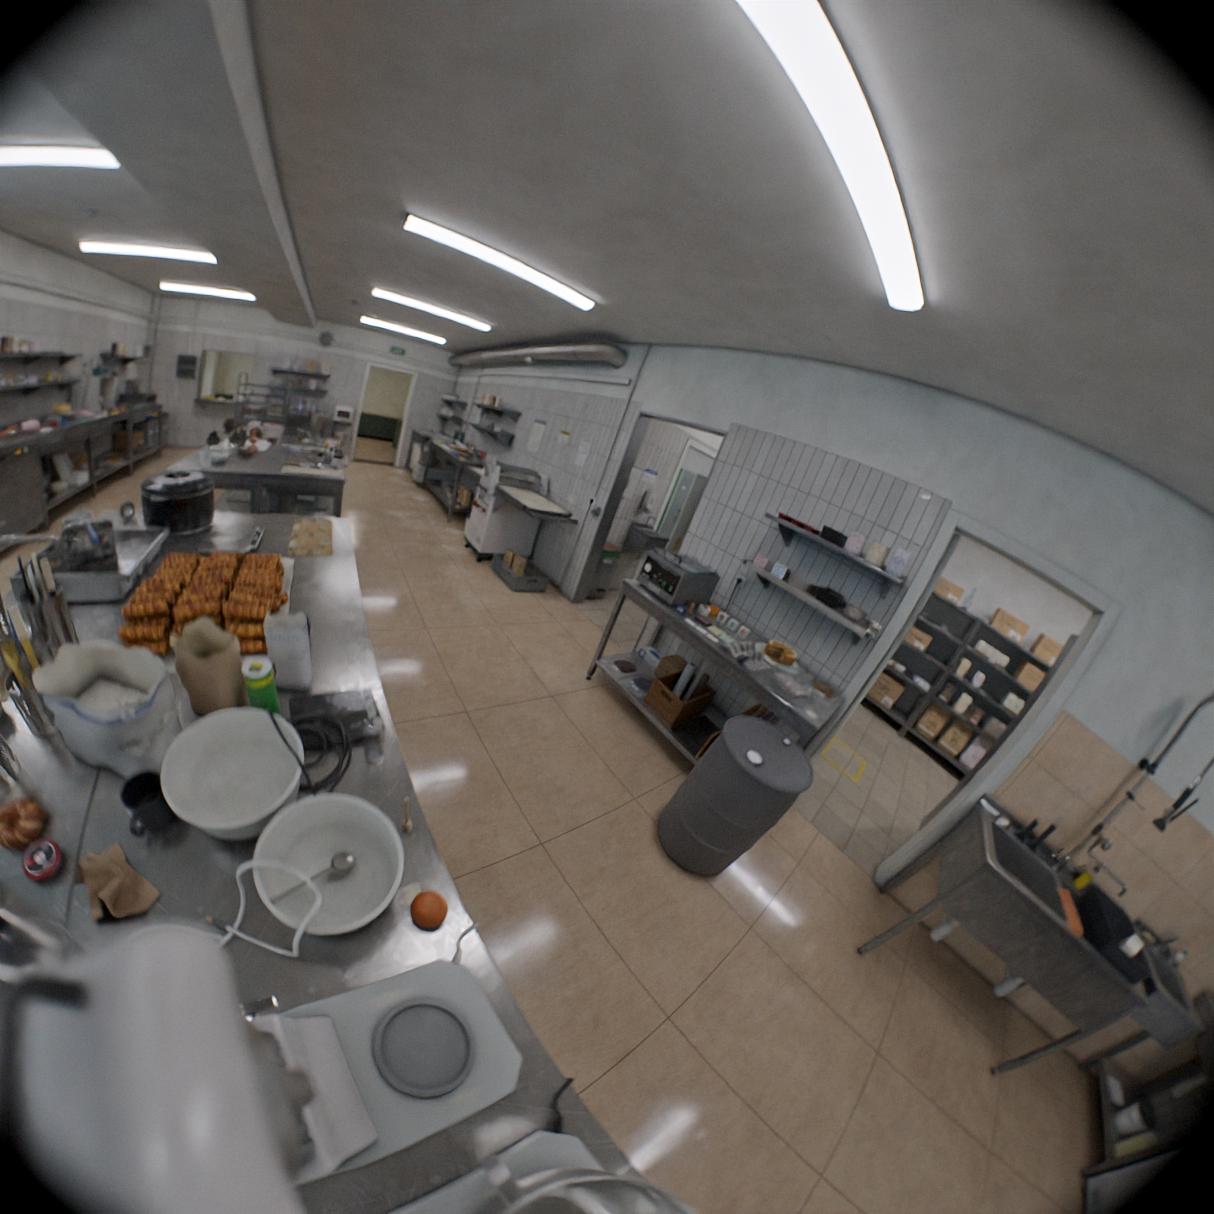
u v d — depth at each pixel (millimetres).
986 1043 632
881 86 248
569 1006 892
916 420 1538
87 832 260
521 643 2931
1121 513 768
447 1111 218
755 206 868
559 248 1647
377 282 2707
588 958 1075
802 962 1168
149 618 620
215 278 2370
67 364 1443
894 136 356
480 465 4838
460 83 504
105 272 1417
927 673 3768
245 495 3075
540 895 1266
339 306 3810
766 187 752
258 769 560
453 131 738
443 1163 162
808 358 1967
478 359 5436
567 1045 765
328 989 317
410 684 2089
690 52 338
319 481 2375
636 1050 784
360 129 671
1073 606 2359
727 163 706
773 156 608
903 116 291
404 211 1367
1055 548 1053
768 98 411
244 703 639
